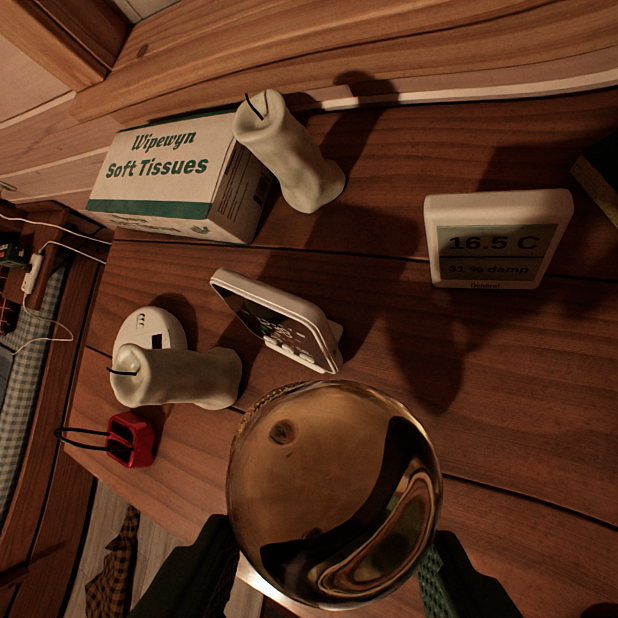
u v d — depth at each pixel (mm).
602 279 202
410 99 313
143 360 219
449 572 84
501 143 251
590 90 246
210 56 260
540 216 151
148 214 316
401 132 295
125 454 339
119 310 415
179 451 326
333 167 300
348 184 307
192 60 270
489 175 251
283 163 249
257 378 305
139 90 315
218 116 304
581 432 189
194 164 301
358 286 282
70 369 1389
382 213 286
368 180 299
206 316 346
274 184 345
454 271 217
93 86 361
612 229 204
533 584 183
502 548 193
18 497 1222
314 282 301
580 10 188
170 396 239
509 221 160
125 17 343
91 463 384
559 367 203
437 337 245
